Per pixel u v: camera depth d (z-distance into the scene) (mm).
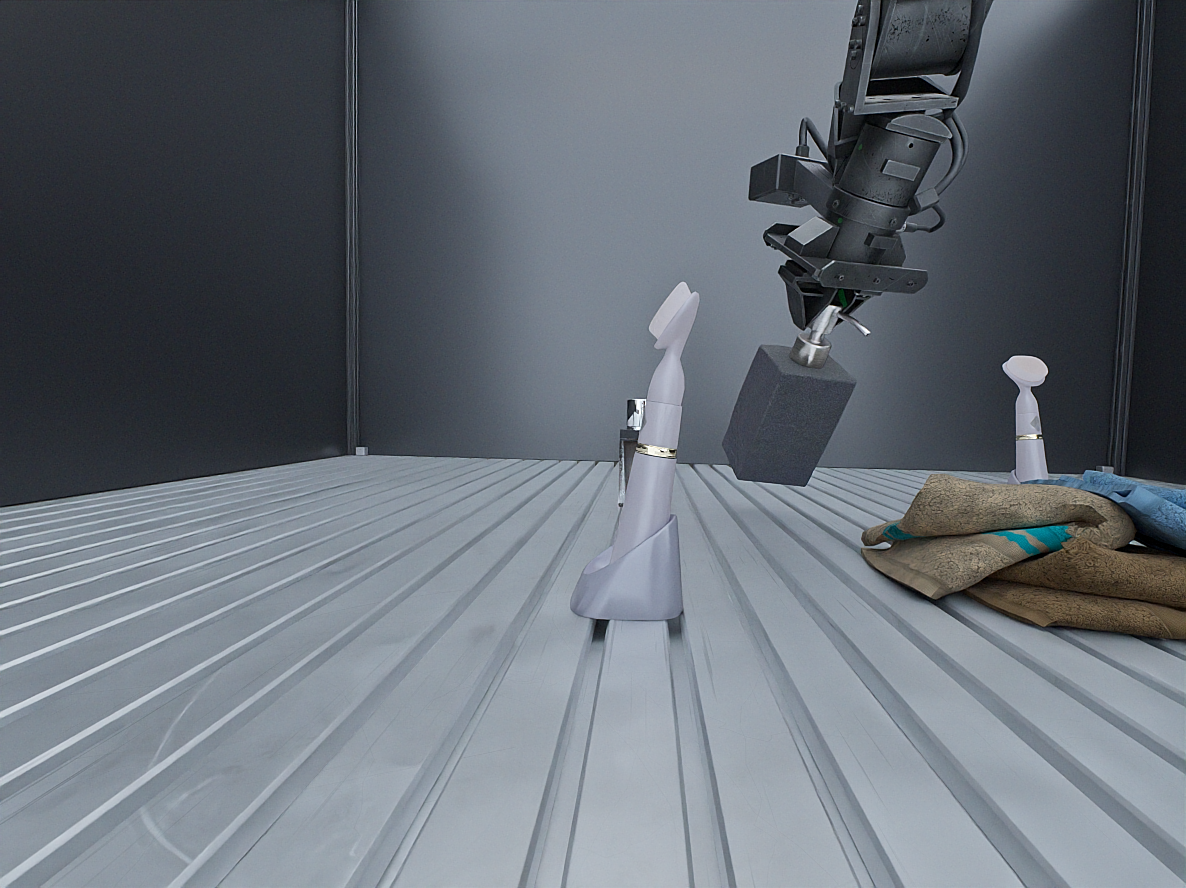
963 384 1056
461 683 212
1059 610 275
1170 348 933
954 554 314
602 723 187
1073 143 1013
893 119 373
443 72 1123
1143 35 973
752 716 193
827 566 404
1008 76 1017
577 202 1110
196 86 757
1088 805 150
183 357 749
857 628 274
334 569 356
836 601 313
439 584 330
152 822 138
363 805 146
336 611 284
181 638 258
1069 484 332
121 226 655
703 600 311
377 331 1168
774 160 494
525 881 125
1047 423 1045
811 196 479
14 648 233
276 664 224
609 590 282
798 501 666
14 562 356
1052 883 127
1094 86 1003
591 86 1095
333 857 129
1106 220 1014
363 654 235
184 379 752
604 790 154
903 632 284
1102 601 273
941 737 182
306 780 168
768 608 300
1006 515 308
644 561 285
